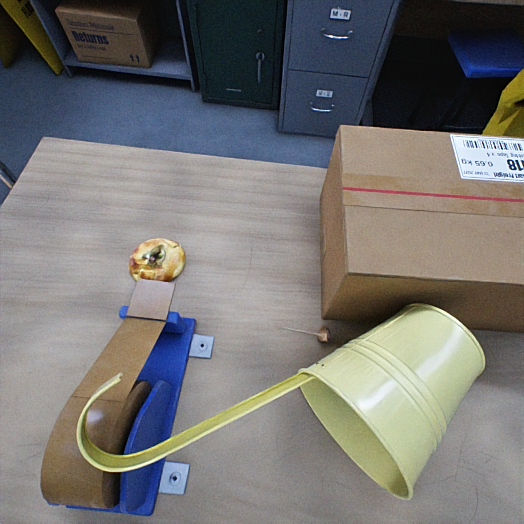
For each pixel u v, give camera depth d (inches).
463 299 15.06
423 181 15.76
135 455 11.10
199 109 75.85
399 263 13.67
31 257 19.58
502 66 55.77
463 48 57.77
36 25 73.70
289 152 70.87
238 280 19.48
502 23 66.55
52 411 15.91
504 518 14.79
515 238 14.49
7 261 19.40
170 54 78.24
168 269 18.89
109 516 14.19
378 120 76.72
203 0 59.18
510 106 47.21
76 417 11.32
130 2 69.95
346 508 14.65
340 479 15.13
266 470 15.17
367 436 15.54
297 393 16.75
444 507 14.85
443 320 13.88
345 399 11.37
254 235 20.95
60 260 19.57
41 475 10.81
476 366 13.53
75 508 13.95
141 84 78.92
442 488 15.16
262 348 17.72
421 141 17.02
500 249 14.20
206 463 15.19
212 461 15.24
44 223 20.69
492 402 16.96
